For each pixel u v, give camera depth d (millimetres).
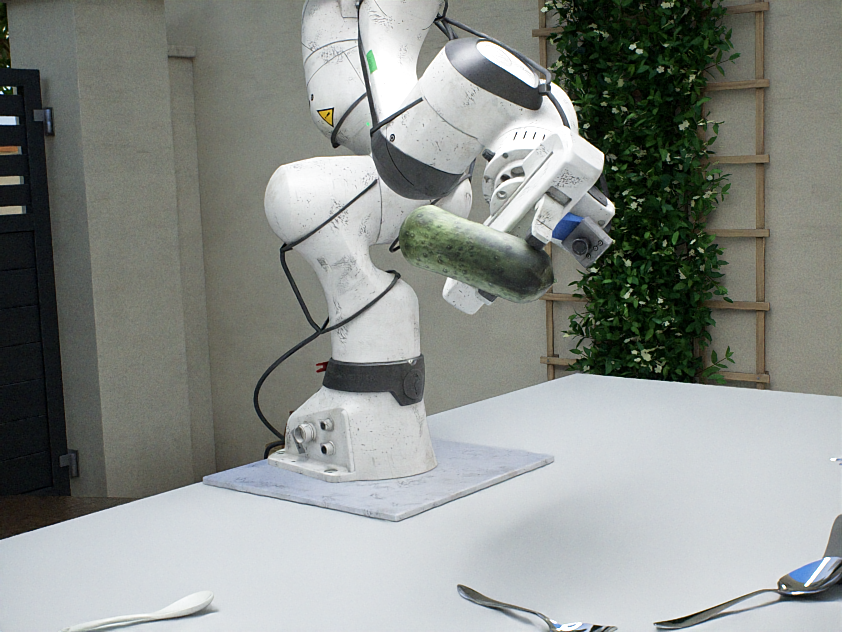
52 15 4285
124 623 1063
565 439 1701
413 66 1381
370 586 1133
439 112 1226
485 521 1326
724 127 3409
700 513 1326
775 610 1037
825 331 3297
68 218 4369
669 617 1030
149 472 4562
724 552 1193
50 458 4444
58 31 4275
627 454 1602
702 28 3317
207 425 4902
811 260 3298
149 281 4518
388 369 1478
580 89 3587
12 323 4299
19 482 4352
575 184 1075
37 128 4325
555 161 1086
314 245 1457
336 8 1539
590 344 3649
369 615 1060
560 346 3837
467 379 4085
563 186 1077
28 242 4332
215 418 4916
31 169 4314
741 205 3405
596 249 1188
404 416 1495
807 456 1556
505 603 1056
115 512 1416
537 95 1229
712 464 1534
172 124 4690
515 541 1252
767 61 3309
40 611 1100
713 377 3440
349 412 1480
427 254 1081
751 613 1032
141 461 4531
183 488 1512
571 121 1262
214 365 4881
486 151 1193
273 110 4504
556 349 3848
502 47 1248
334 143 1557
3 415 4290
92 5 4267
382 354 1479
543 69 1295
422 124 1239
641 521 1304
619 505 1368
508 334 3958
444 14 1401
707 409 1867
